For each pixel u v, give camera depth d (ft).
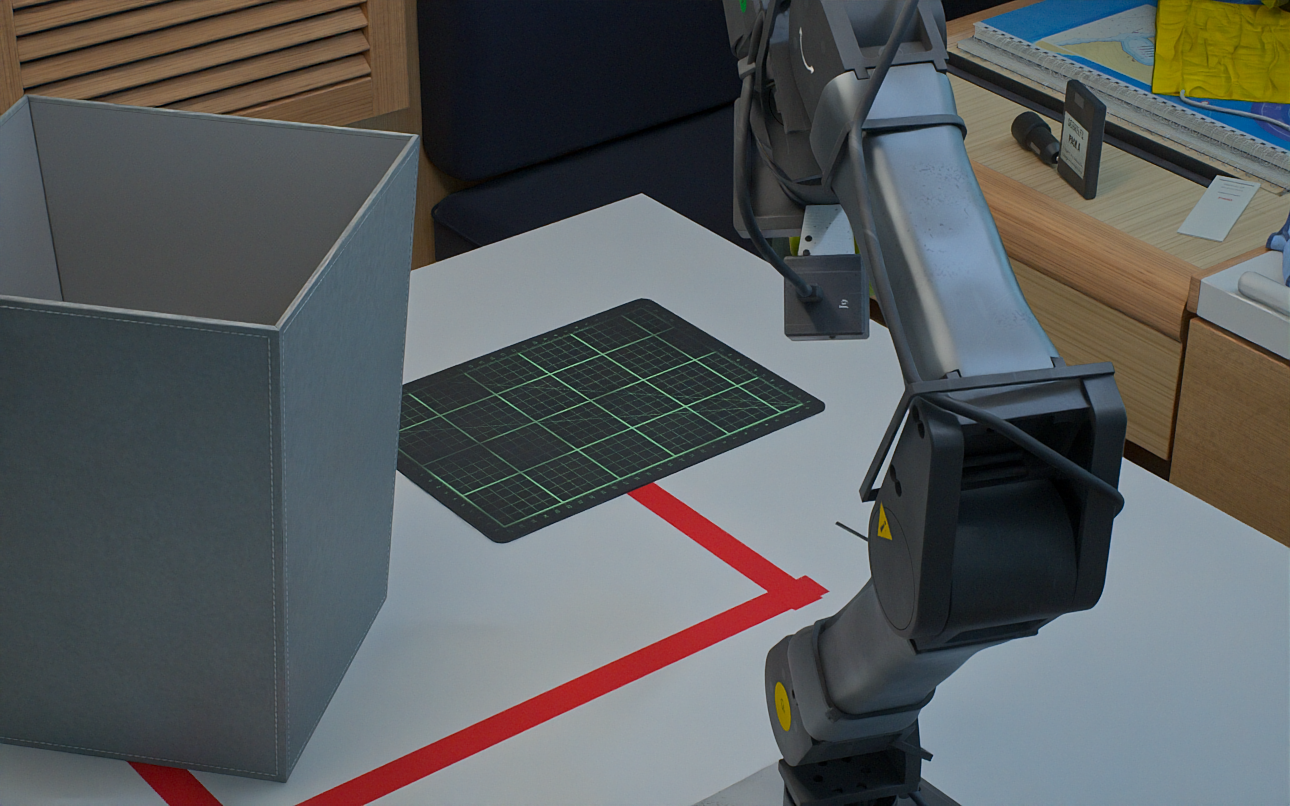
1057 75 7.312
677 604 5.422
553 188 8.642
